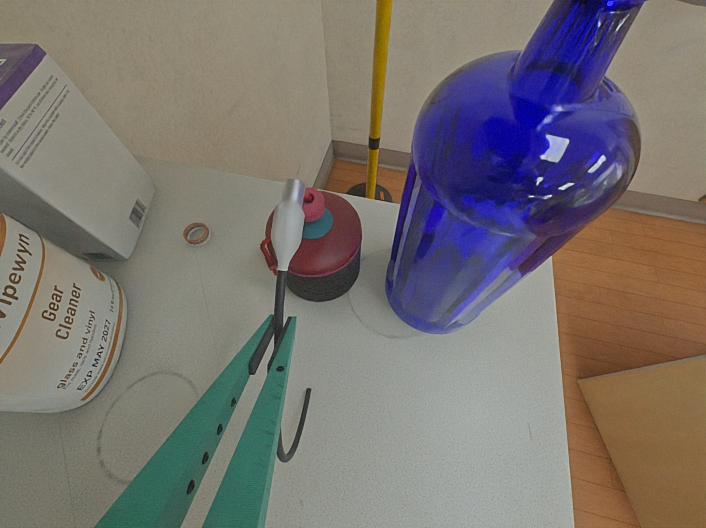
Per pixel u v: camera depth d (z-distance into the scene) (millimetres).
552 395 220
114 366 223
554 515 187
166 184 315
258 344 108
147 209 296
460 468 199
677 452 734
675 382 722
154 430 208
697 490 699
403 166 1489
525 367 229
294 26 835
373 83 565
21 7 285
